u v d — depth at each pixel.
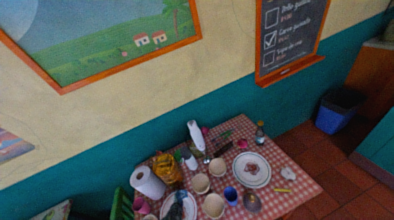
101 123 0.856
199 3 0.692
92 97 0.756
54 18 0.545
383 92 1.368
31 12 0.516
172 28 0.707
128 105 0.854
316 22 1.001
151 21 0.660
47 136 0.785
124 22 0.627
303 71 1.268
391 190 1.166
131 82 0.785
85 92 0.731
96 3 0.563
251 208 0.711
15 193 0.912
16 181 0.868
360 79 1.487
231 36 0.845
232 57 0.927
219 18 0.764
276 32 0.929
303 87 1.406
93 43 0.629
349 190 1.236
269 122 1.545
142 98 0.861
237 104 1.198
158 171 0.817
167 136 1.113
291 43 1.026
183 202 0.783
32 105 0.680
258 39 0.901
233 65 0.964
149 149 1.122
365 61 1.391
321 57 1.106
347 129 1.624
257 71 1.048
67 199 1.105
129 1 0.594
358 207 1.146
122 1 0.587
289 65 1.135
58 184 0.994
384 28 1.343
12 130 0.708
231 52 0.904
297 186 0.752
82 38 0.606
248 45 0.920
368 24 1.229
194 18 0.707
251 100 1.234
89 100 0.759
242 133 1.093
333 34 1.143
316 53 1.197
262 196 0.762
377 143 1.127
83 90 0.722
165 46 0.740
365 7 1.104
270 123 1.564
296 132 1.767
